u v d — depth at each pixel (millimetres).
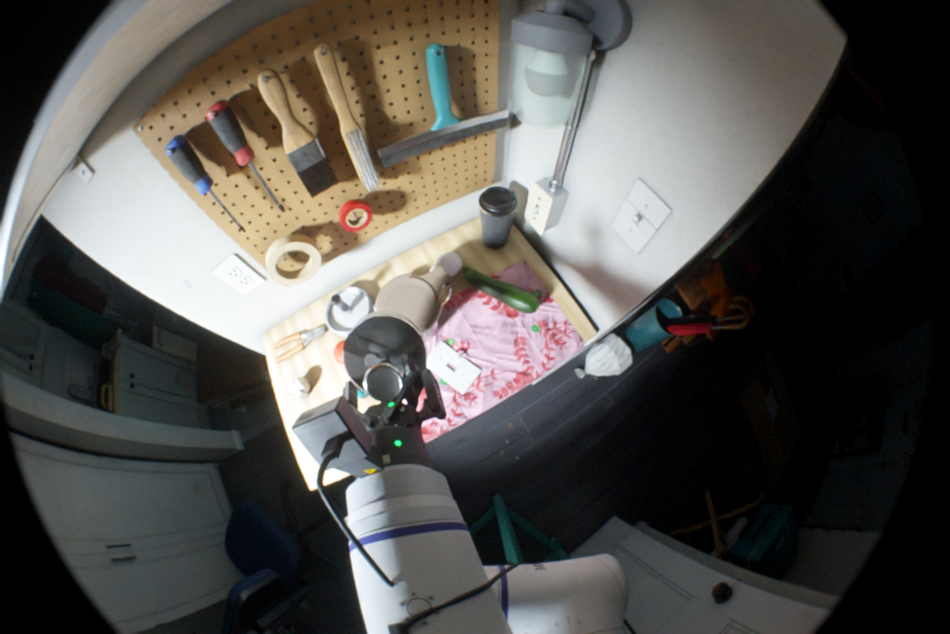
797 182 1072
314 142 294
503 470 1260
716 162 187
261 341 652
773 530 366
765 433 1100
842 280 732
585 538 1067
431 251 696
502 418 1366
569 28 161
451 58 300
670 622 265
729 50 82
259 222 371
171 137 155
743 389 1275
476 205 691
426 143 397
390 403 275
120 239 180
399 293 506
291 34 160
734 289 1092
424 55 280
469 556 141
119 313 955
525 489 1213
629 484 1164
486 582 129
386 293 506
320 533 1108
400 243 668
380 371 252
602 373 1336
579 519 1118
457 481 1247
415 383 308
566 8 153
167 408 939
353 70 254
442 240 708
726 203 202
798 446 954
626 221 376
